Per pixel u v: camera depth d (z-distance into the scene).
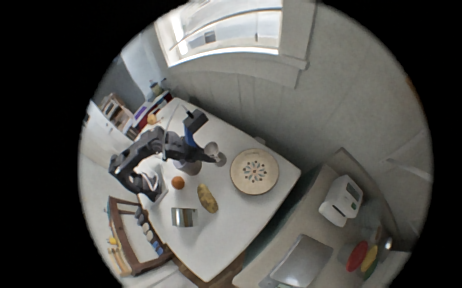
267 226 0.446
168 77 0.490
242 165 0.326
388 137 0.089
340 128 0.197
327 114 0.198
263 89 0.261
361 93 0.091
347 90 0.114
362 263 0.108
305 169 0.465
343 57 0.060
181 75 0.391
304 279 0.165
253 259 0.251
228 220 0.275
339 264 0.180
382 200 0.167
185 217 0.206
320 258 0.190
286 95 0.235
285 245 0.233
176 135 0.176
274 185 0.290
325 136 0.254
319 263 0.183
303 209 0.269
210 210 0.258
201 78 0.351
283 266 0.192
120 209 0.484
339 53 0.058
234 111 0.459
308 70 0.137
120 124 0.820
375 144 0.134
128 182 0.124
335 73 0.103
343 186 0.220
